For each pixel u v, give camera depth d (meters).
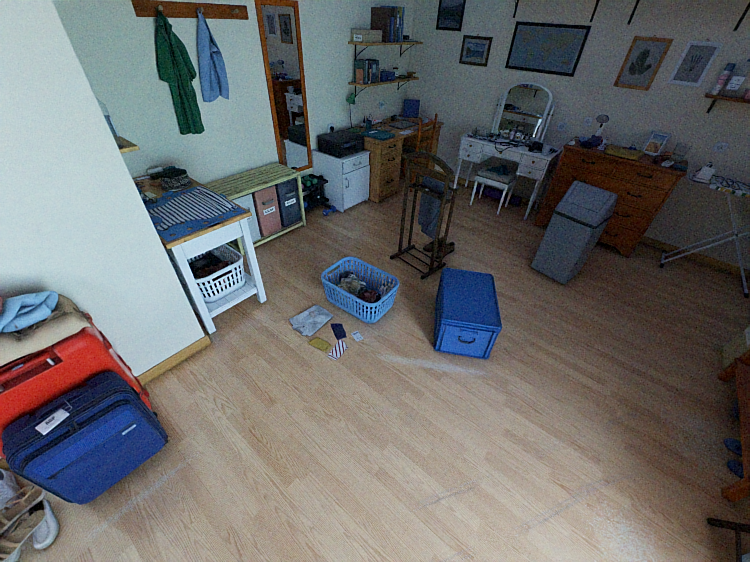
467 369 2.176
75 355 1.324
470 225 3.714
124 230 1.544
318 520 1.488
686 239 3.317
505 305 2.687
